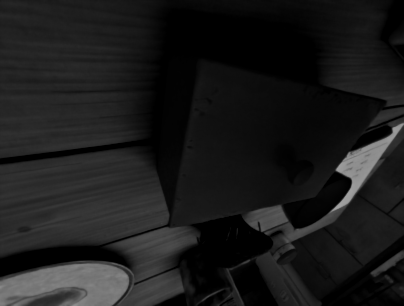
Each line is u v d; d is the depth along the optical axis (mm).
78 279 252
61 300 261
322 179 218
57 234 201
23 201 166
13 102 126
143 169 198
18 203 166
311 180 207
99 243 236
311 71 215
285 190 195
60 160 158
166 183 161
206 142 114
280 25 169
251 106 113
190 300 297
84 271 243
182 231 298
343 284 1667
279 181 179
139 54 138
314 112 140
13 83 121
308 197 232
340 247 1604
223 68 92
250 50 171
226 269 431
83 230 213
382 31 225
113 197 203
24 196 164
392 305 1769
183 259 344
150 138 182
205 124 107
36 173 157
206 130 109
